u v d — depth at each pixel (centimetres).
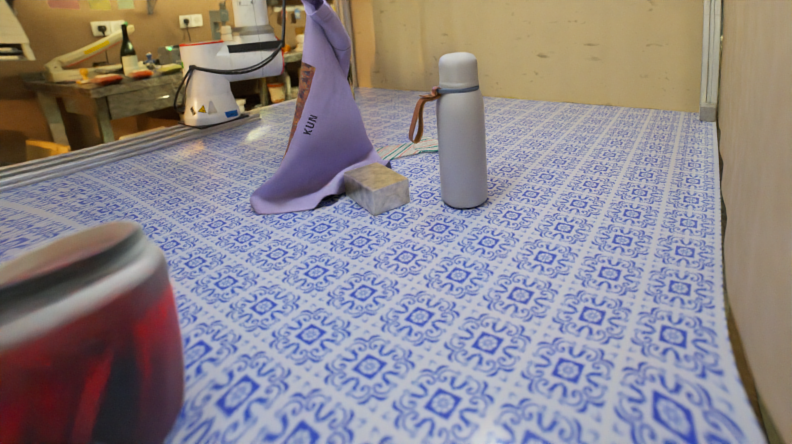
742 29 49.5
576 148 82.7
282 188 65.2
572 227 53.9
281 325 38.0
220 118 107.3
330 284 44.6
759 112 31.6
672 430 27.1
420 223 56.9
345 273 46.6
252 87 333.4
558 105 117.9
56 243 26.3
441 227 55.6
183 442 28.9
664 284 41.0
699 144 80.7
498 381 31.1
